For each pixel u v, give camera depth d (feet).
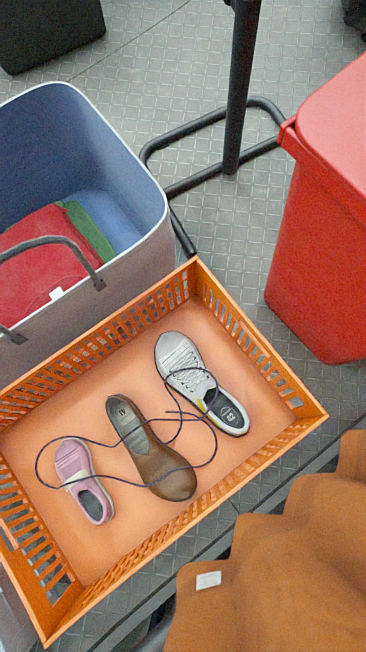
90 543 2.921
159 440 3.035
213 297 2.925
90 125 2.847
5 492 2.748
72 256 3.099
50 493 3.006
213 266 3.449
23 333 2.385
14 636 2.312
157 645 1.622
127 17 4.083
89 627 2.834
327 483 1.218
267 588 0.904
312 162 1.534
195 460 3.041
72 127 2.983
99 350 2.974
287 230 2.148
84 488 2.784
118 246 3.494
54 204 3.188
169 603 4.641
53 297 3.045
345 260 1.876
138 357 3.234
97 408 3.145
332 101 1.512
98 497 2.814
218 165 3.586
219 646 0.968
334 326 2.506
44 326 2.499
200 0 4.112
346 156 1.456
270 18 4.047
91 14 3.772
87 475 2.871
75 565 2.889
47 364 2.563
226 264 3.451
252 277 3.418
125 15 4.088
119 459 3.053
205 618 1.106
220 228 3.531
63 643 2.819
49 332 2.620
